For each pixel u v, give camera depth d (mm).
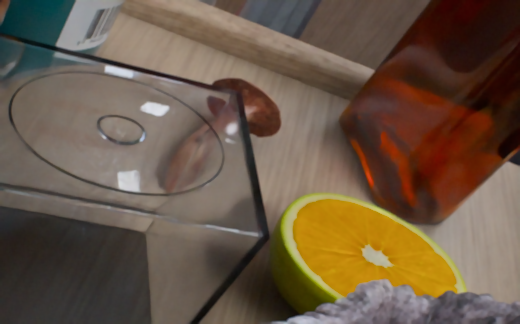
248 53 461
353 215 331
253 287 319
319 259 296
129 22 447
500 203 444
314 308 288
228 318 301
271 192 373
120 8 363
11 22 341
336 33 1178
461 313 222
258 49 459
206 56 450
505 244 413
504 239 416
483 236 411
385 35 1171
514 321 217
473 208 429
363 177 412
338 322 214
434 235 395
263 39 457
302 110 443
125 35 435
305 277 286
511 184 465
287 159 399
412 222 397
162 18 454
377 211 342
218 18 454
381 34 1170
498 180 463
